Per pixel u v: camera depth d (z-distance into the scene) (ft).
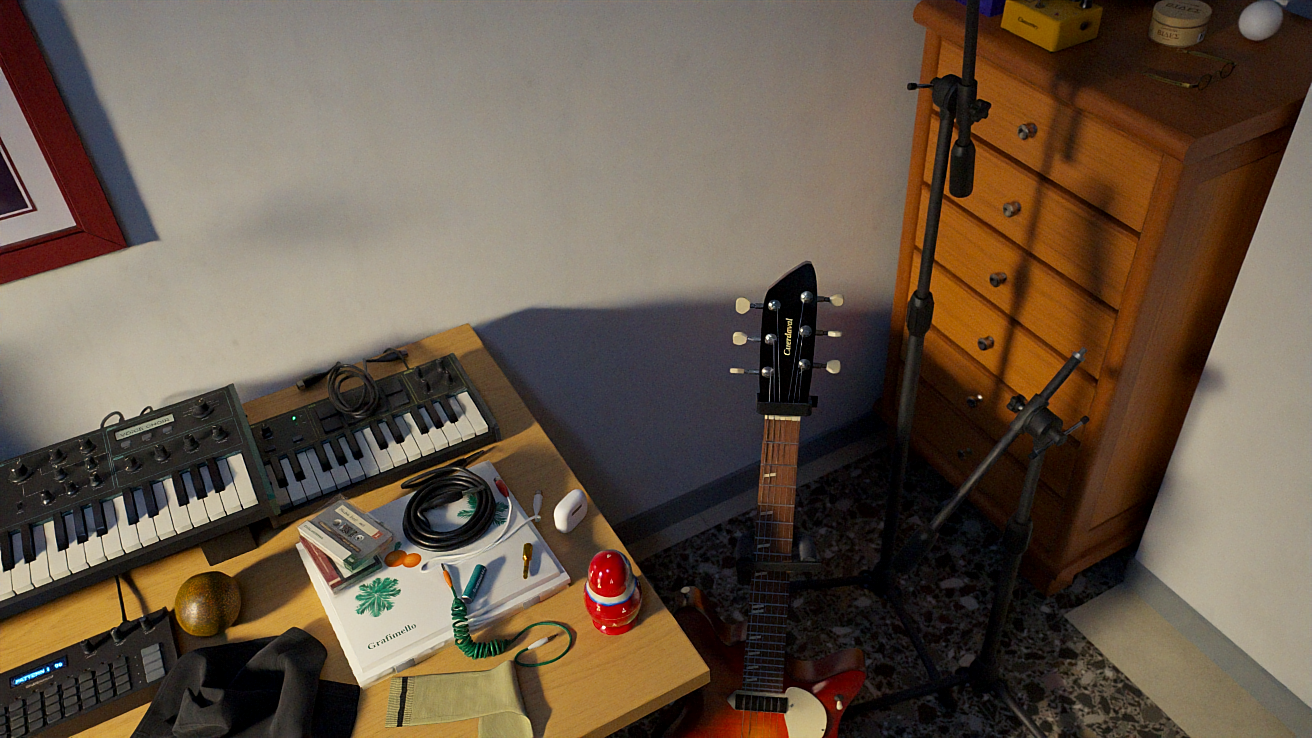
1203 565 6.700
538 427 5.176
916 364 5.880
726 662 5.136
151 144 4.671
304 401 5.397
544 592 4.372
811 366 4.330
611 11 5.377
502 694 4.058
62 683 4.128
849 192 6.916
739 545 4.743
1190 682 6.770
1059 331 6.223
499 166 5.557
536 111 5.484
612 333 6.595
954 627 7.142
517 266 5.966
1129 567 7.237
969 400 7.082
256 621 4.413
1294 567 6.104
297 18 4.671
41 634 4.423
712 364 7.196
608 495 7.426
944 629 7.134
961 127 4.895
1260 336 5.756
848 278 7.380
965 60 4.673
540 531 4.691
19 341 4.874
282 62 4.743
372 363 5.591
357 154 5.146
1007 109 5.969
